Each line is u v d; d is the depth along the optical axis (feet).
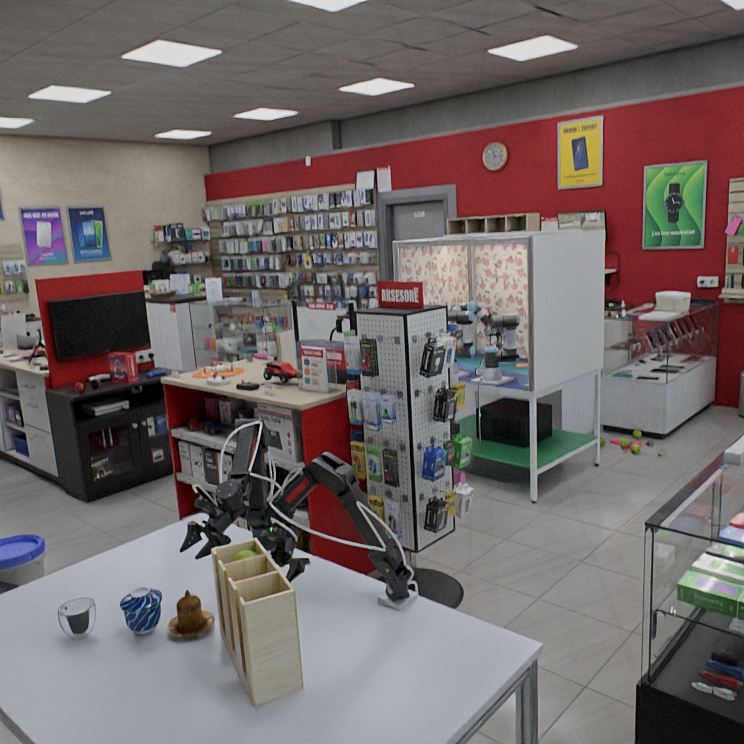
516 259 16.798
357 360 9.797
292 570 6.288
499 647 5.551
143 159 32.920
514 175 23.578
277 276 32.507
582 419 18.182
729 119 18.875
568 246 14.039
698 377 19.120
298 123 30.086
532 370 13.645
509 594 10.857
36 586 7.004
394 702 4.982
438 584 11.080
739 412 19.297
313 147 30.436
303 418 10.292
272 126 30.536
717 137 19.157
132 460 16.307
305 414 10.313
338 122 29.792
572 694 8.502
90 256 31.440
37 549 11.498
